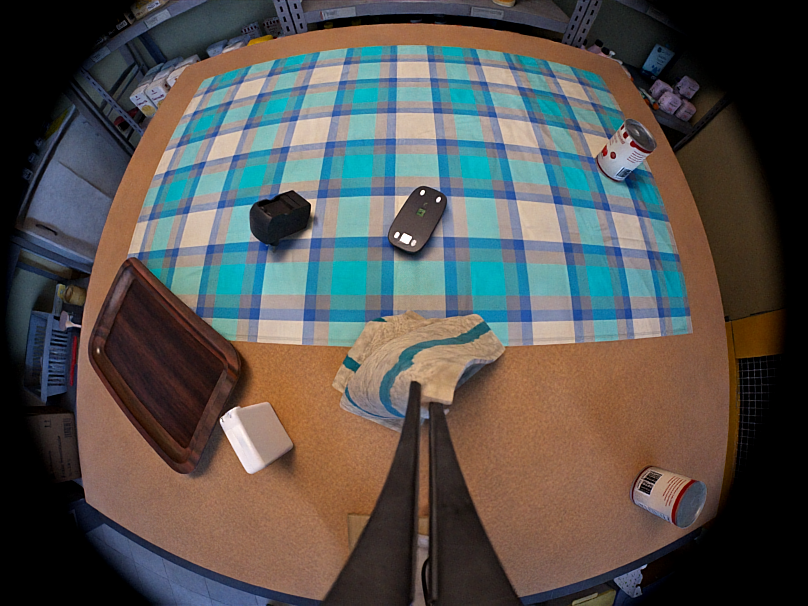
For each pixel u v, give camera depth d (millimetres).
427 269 396
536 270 391
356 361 359
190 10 660
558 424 339
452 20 902
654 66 781
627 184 426
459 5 560
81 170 991
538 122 462
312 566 297
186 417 337
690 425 314
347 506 323
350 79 504
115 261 427
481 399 353
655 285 378
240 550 301
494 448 336
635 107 489
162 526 303
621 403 338
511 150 444
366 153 448
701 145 797
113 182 1282
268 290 397
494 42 542
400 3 564
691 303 367
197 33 790
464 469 331
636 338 359
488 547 54
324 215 422
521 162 437
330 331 380
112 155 1219
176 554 289
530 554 290
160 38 733
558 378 354
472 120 463
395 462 83
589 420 336
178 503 317
